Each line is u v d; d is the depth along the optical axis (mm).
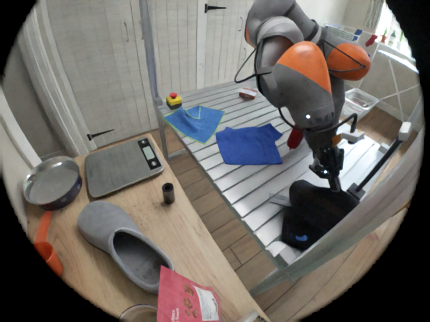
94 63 1324
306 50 396
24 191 400
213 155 802
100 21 1192
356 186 676
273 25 524
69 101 1359
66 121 1345
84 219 373
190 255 379
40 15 952
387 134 2166
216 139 862
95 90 1436
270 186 683
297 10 630
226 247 1133
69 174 508
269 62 513
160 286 208
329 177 422
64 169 519
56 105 1243
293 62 403
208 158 775
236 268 1037
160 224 428
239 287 334
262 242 525
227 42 1872
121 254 355
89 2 1089
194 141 853
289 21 525
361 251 1086
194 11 1514
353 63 674
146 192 493
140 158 559
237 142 857
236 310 301
